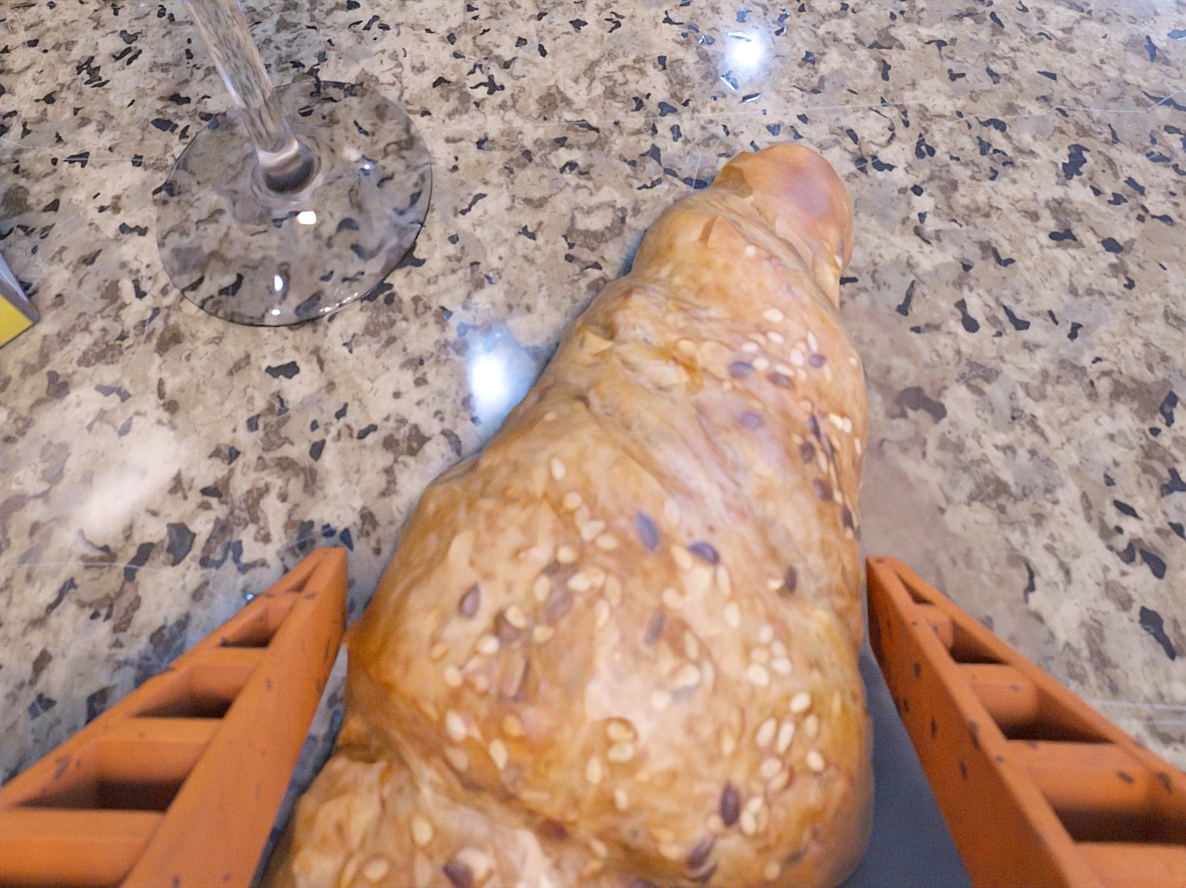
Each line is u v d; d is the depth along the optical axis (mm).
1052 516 144
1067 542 141
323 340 165
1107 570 139
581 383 123
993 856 80
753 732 92
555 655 95
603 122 197
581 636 96
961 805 87
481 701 93
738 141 193
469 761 91
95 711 128
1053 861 69
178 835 72
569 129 196
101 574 140
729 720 92
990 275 172
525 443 115
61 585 139
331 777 101
